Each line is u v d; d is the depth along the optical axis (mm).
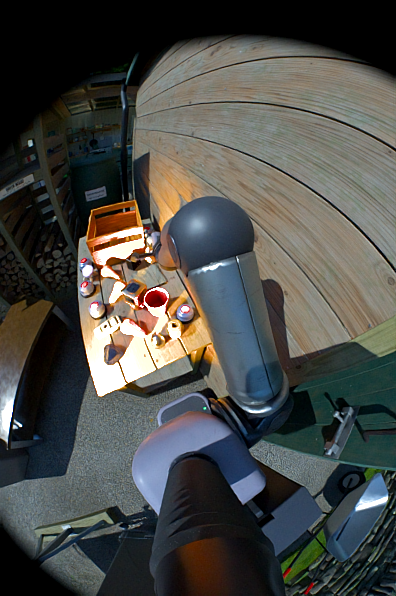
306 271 256
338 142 100
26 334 622
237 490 166
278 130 138
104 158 586
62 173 466
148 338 642
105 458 868
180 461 157
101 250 594
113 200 971
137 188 1088
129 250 705
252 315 163
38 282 802
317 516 158
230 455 186
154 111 304
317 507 166
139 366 586
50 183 344
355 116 58
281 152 165
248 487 172
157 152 476
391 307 164
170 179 491
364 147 84
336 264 207
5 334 513
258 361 187
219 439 192
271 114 121
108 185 808
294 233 238
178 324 637
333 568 558
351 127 76
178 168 408
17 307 622
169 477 123
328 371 296
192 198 429
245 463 186
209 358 973
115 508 692
